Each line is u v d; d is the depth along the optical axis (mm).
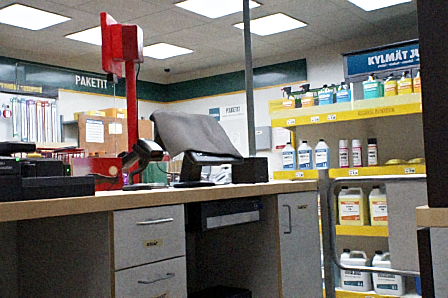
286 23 5527
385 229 3576
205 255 2558
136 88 2273
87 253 1632
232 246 2464
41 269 1765
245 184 2353
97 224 1608
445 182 801
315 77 6631
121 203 1595
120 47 2249
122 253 1589
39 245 1774
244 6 2967
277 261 2325
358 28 5901
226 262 2483
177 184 2155
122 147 5045
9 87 5976
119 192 1837
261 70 7084
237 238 2448
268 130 6935
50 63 6512
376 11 5314
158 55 6692
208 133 2205
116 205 1579
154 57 6782
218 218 2007
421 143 3827
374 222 3666
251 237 2402
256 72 7131
